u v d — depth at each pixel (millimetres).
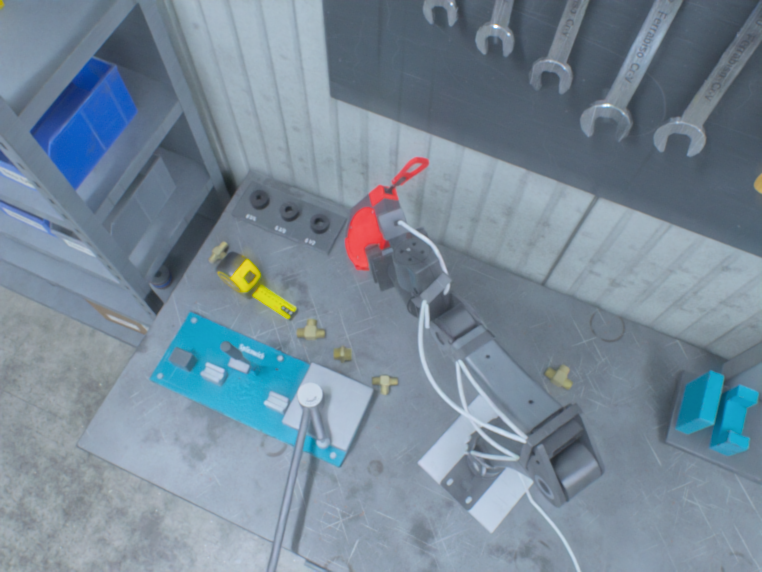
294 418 1185
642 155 915
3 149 900
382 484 1175
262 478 1174
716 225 976
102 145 1150
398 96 1026
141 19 1091
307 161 1353
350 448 1201
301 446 1123
